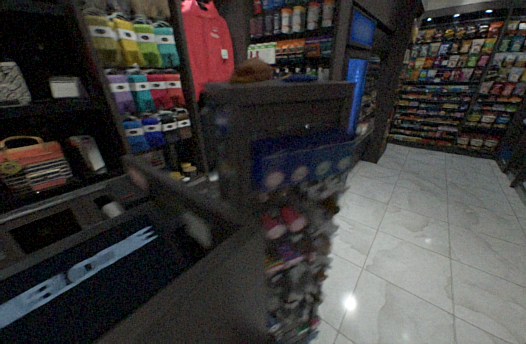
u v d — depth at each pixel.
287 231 0.655
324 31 1.713
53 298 0.249
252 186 0.526
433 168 3.590
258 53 2.031
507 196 2.777
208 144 2.163
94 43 1.322
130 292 0.296
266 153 0.414
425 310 1.485
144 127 1.699
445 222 2.325
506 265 1.816
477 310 1.485
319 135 0.481
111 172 1.504
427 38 3.894
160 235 0.341
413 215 2.443
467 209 2.534
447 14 3.555
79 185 1.379
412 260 1.868
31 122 1.413
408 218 2.395
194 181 2.124
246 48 2.078
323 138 0.459
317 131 0.539
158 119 1.783
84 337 0.257
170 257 0.341
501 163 3.515
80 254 0.274
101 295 0.276
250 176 0.496
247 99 0.416
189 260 0.632
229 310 0.348
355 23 1.691
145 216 0.335
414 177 3.303
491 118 3.735
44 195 1.262
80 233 0.282
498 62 3.483
